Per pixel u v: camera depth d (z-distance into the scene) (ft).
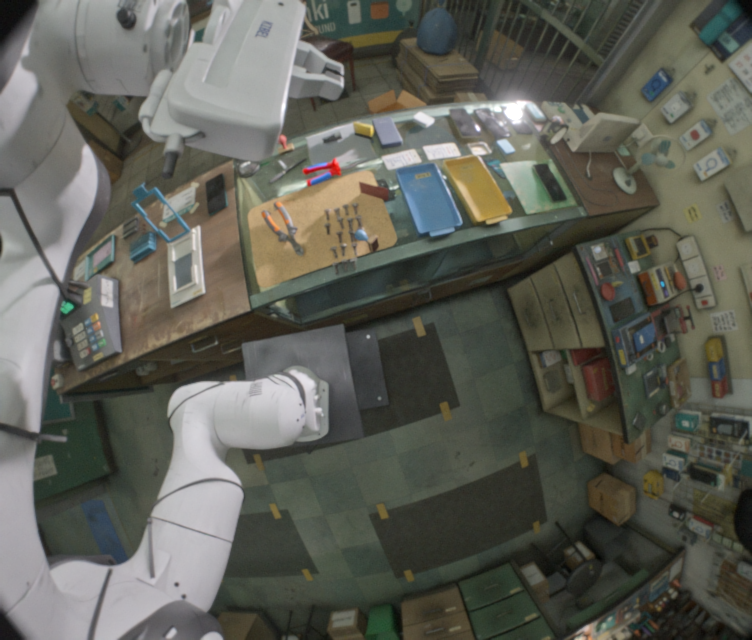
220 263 2.090
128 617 0.217
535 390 4.898
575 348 3.389
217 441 1.035
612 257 2.661
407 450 4.760
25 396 0.223
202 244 2.117
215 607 4.042
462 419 4.835
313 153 2.231
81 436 3.797
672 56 1.074
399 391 4.893
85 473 3.508
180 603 0.335
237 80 0.326
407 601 4.022
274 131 0.389
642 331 2.340
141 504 4.427
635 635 1.660
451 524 4.528
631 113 2.040
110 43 0.165
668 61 1.156
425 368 4.948
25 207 0.201
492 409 4.856
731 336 1.665
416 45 4.519
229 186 2.198
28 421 0.217
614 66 1.698
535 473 4.655
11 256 0.235
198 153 5.705
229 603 4.096
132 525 4.307
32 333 0.268
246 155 0.425
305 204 2.147
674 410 2.710
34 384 0.256
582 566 3.004
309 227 2.116
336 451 4.752
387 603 4.228
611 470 4.397
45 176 0.208
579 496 4.553
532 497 4.576
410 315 5.088
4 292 0.220
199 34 3.547
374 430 4.801
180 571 0.480
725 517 1.425
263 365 2.306
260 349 2.324
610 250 2.660
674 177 1.905
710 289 1.835
